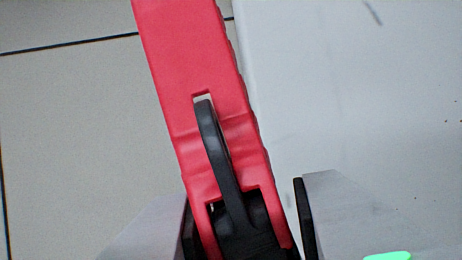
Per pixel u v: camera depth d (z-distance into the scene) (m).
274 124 0.526
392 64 0.531
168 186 1.300
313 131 0.524
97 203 1.298
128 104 1.329
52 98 1.334
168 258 0.184
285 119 0.526
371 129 0.523
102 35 1.353
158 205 0.225
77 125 1.324
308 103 0.528
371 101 0.527
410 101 0.526
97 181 1.305
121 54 1.346
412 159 0.519
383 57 0.532
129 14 1.359
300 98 0.529
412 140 0.521
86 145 1.317
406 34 0.535
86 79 1.339
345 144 0.522
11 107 1.334
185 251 0.202
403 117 0.524
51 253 1.285
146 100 1.329
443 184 0.515
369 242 0.174
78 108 1.330
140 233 0.204
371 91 0.528
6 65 1.348
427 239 0.170
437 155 0.519
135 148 1.314
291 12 0.540
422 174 0.517
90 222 1.293
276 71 0.533
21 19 1.363
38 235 1.291
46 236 1.290
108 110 1.328
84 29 1.356
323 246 0.176
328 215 0.195
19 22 1.362
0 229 1.295
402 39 0.534
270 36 0.538
